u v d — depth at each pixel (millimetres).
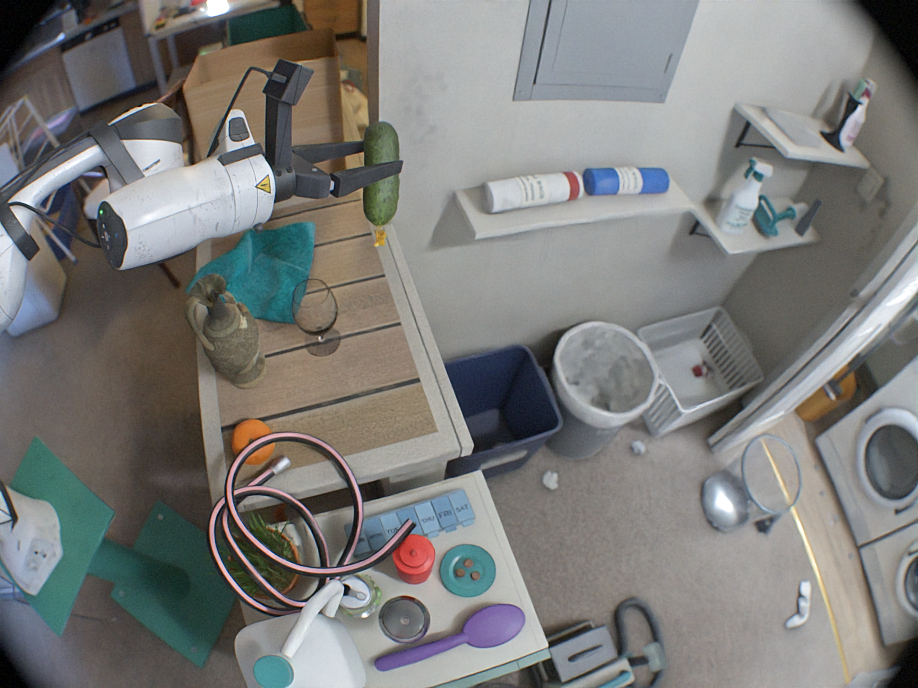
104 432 1597
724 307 1921
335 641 526
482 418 1787
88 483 1476
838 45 767
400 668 651
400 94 733
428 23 628
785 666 1294
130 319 1882
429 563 601
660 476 1718
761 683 1267
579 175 940
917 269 829
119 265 371
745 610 1438
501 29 670
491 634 663
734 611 1438
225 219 426
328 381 789
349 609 661
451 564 743
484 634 662
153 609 1276
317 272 905
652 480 1709
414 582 691
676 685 1295
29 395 1617
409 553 596
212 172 404
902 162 859
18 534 583
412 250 1082
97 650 1142
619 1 643
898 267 845
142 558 1091
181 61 2947
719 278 1713
